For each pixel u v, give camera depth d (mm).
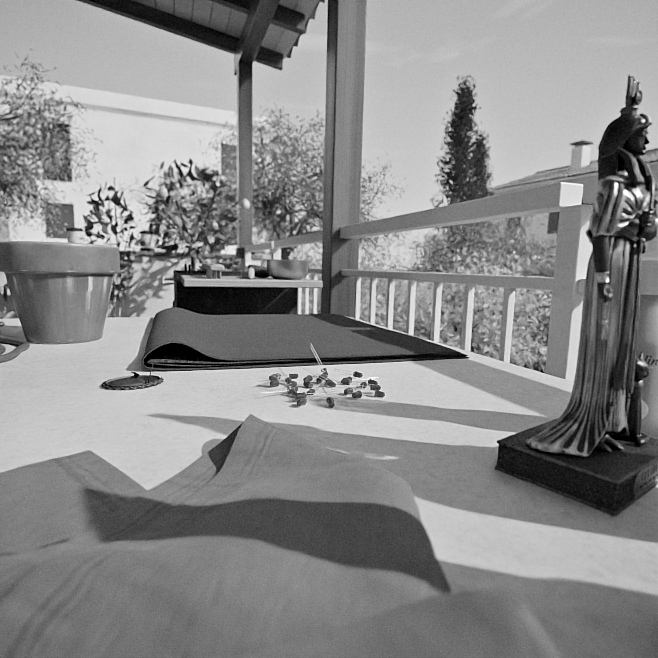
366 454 274
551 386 449
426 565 147
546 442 239
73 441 282
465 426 328
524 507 217
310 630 122
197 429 308
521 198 746
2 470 241
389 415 348
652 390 291
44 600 129
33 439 283
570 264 660
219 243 3015
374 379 459
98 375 446
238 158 3407
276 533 160
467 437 306
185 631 122
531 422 340
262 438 255
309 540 158
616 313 230
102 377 439
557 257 682
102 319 643
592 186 621
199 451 272
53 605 128
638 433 257
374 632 99
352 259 1561
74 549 151
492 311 2862
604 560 178
